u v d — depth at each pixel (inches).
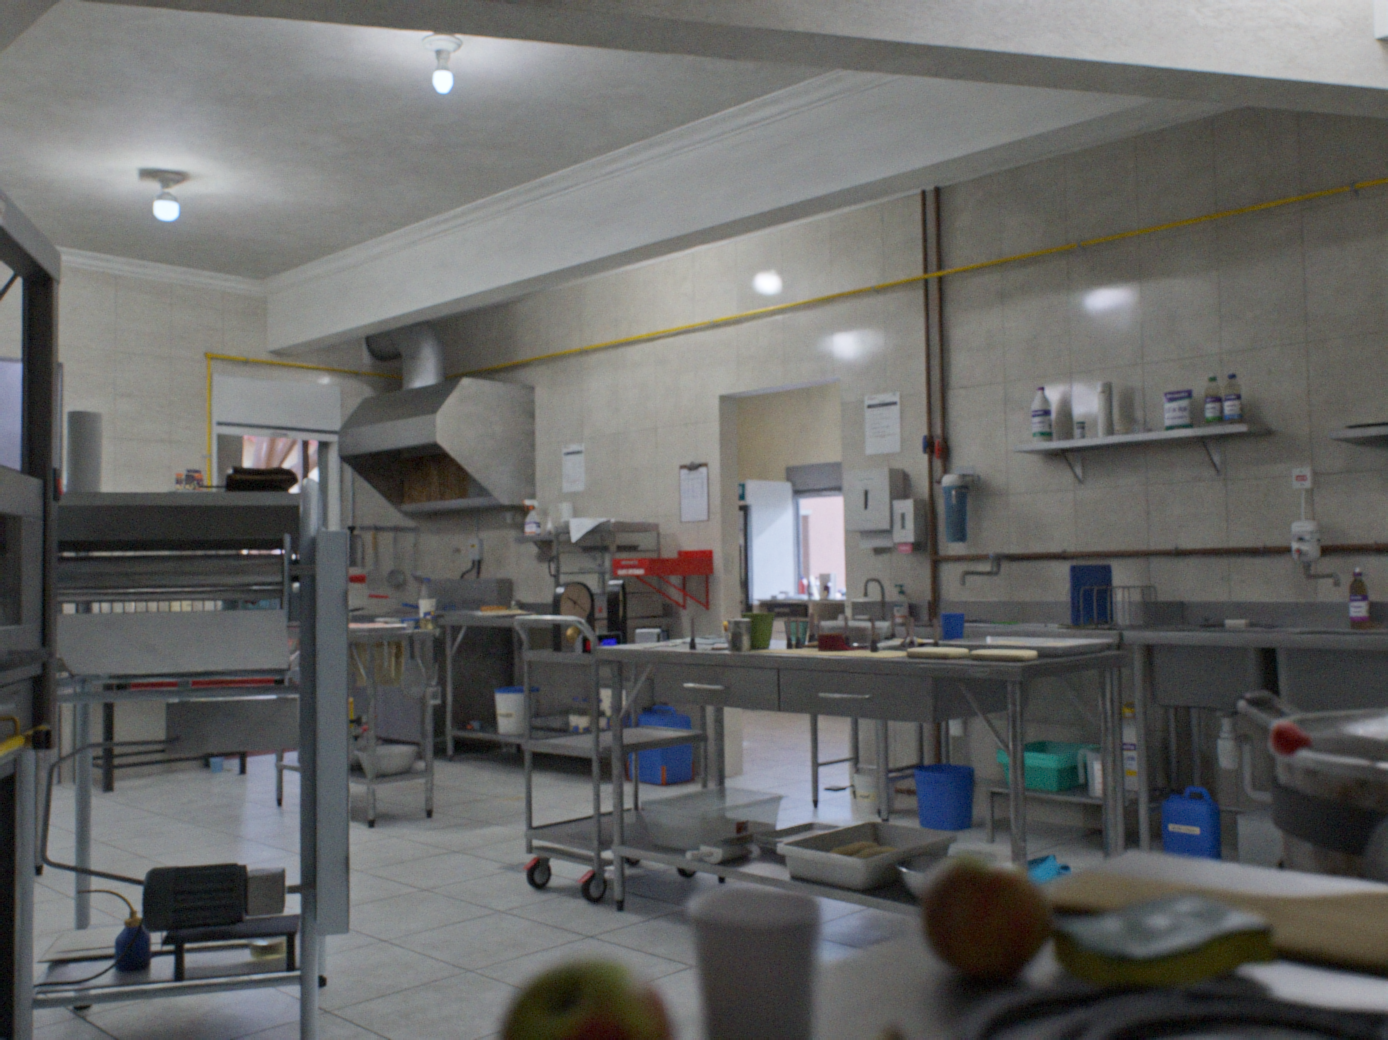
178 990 111.39
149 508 113.86
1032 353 223.80
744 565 410.21
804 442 424.37
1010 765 125.57
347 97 197.71
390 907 169.52
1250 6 136.63
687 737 181.89
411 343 326.16
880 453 245.92
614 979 20.88
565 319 314.09
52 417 102.44
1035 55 129.95
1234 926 28.08
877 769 226.05
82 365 287.21
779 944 23.58
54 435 102.98
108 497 114.44
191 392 305.13
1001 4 129.07
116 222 263.73
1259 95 142.01
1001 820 221.70
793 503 429.80
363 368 339.36
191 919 108.04
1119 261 212.80
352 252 287.47
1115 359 212.92
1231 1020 24.94
